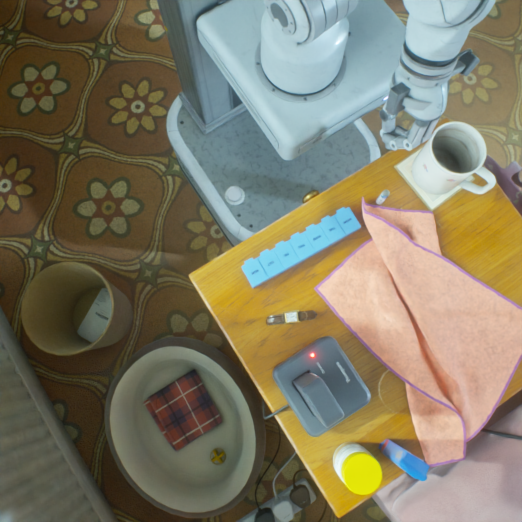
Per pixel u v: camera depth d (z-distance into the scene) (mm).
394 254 737
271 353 729
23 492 869
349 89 778
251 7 804
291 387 676
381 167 779
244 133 1188
